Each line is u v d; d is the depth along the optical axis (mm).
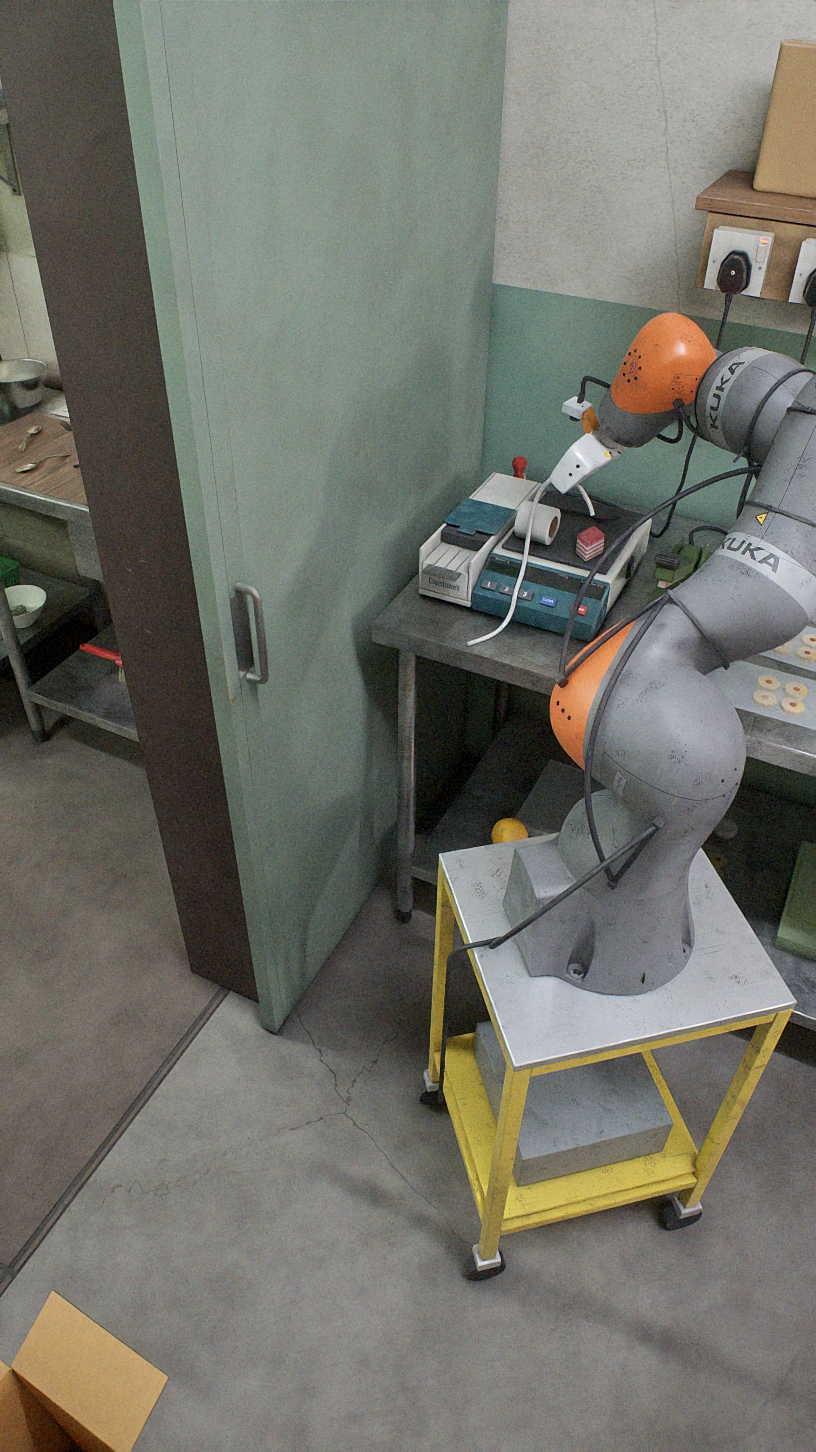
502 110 1721
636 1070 1636
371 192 1374
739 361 1237
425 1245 1721
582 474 1507
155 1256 1701
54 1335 1216
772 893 2062
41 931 2244
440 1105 1927
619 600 1774
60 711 2586
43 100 1061
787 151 1432
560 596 1676
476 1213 1765
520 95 1693
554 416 2025
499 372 2023
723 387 1238
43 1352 1210
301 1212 1764
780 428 1092
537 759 2380
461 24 1454
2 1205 1763
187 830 1819
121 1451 1141
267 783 1649
